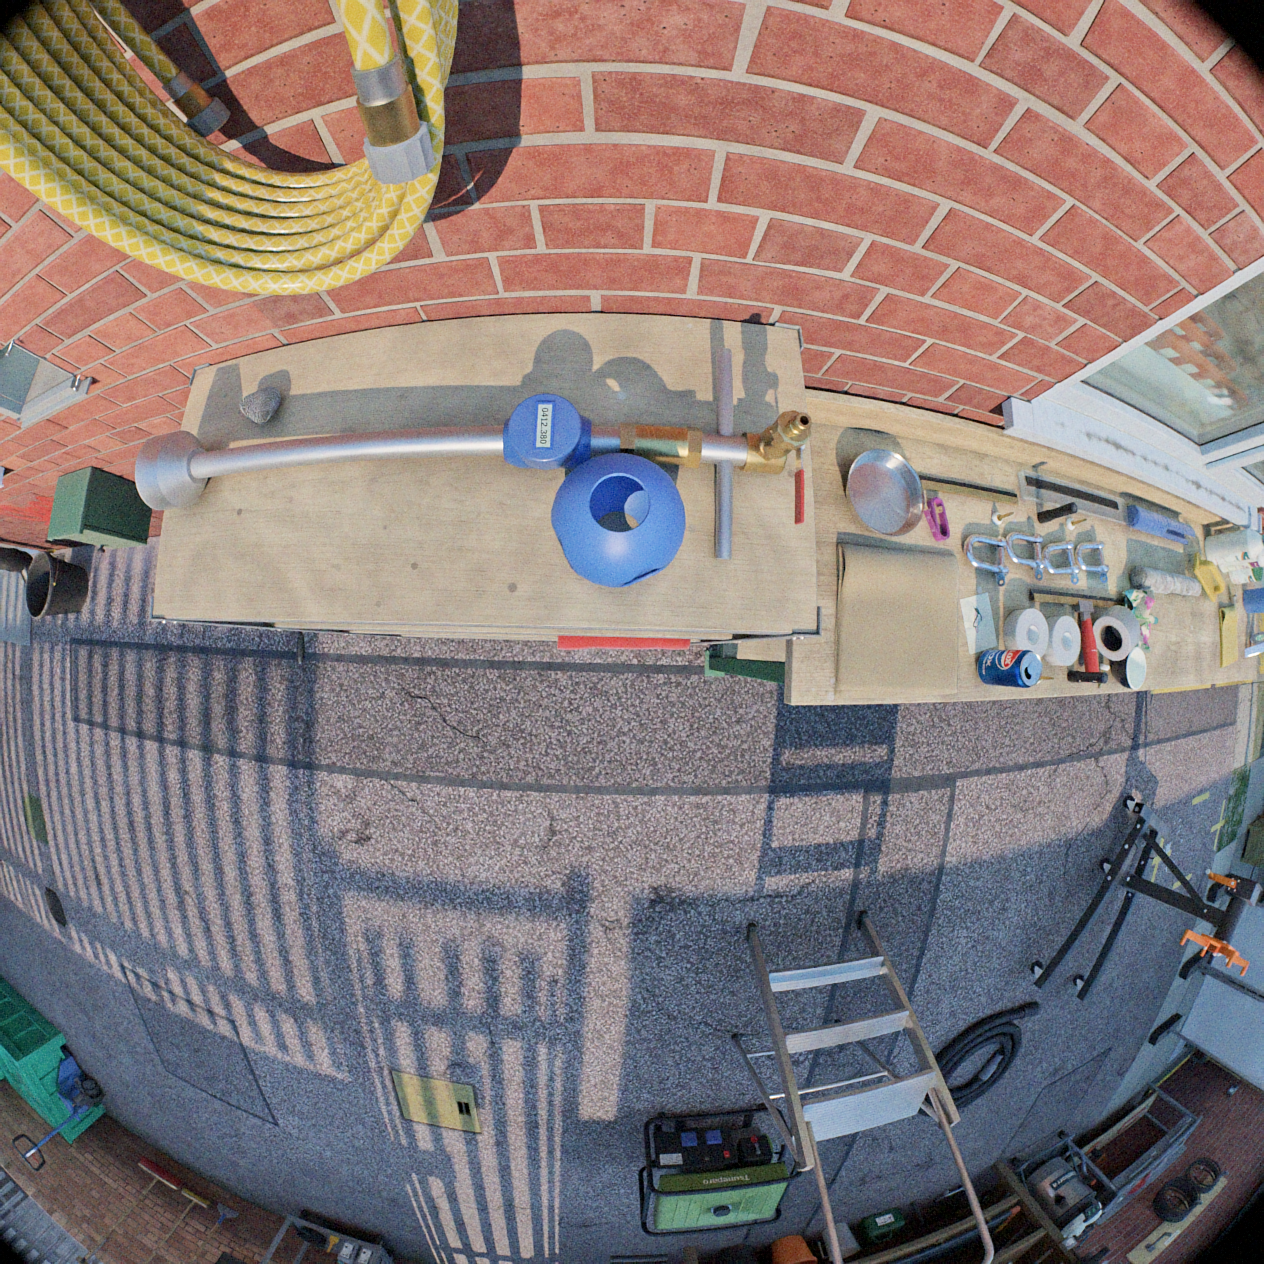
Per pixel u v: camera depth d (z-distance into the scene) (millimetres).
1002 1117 1450
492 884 1516
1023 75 117
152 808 1514
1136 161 124
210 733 1528
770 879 1519
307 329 519
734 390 537
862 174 286
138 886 1497
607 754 1533
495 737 1534
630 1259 1394
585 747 1534
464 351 538
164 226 170
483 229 392
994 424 688
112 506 873
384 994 1495
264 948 1496
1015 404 585
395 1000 1494
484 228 391
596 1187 1452
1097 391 531
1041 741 1537
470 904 1513
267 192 223
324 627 806
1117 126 106
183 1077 1446
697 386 537
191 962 1486
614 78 220
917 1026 1021
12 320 249
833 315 510
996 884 1515
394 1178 1441
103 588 1547
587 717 1537
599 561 428
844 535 753
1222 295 188
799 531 531
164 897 1498
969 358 523
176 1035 1461
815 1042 1067
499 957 1506
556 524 440
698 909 1515
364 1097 1469
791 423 405
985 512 756
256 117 189
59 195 81
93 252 241
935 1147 1448
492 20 160
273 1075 1465
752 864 1521
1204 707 1542
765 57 186
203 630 1542
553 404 447
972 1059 1477
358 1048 1482
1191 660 749
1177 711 1541
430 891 1514
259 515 530
